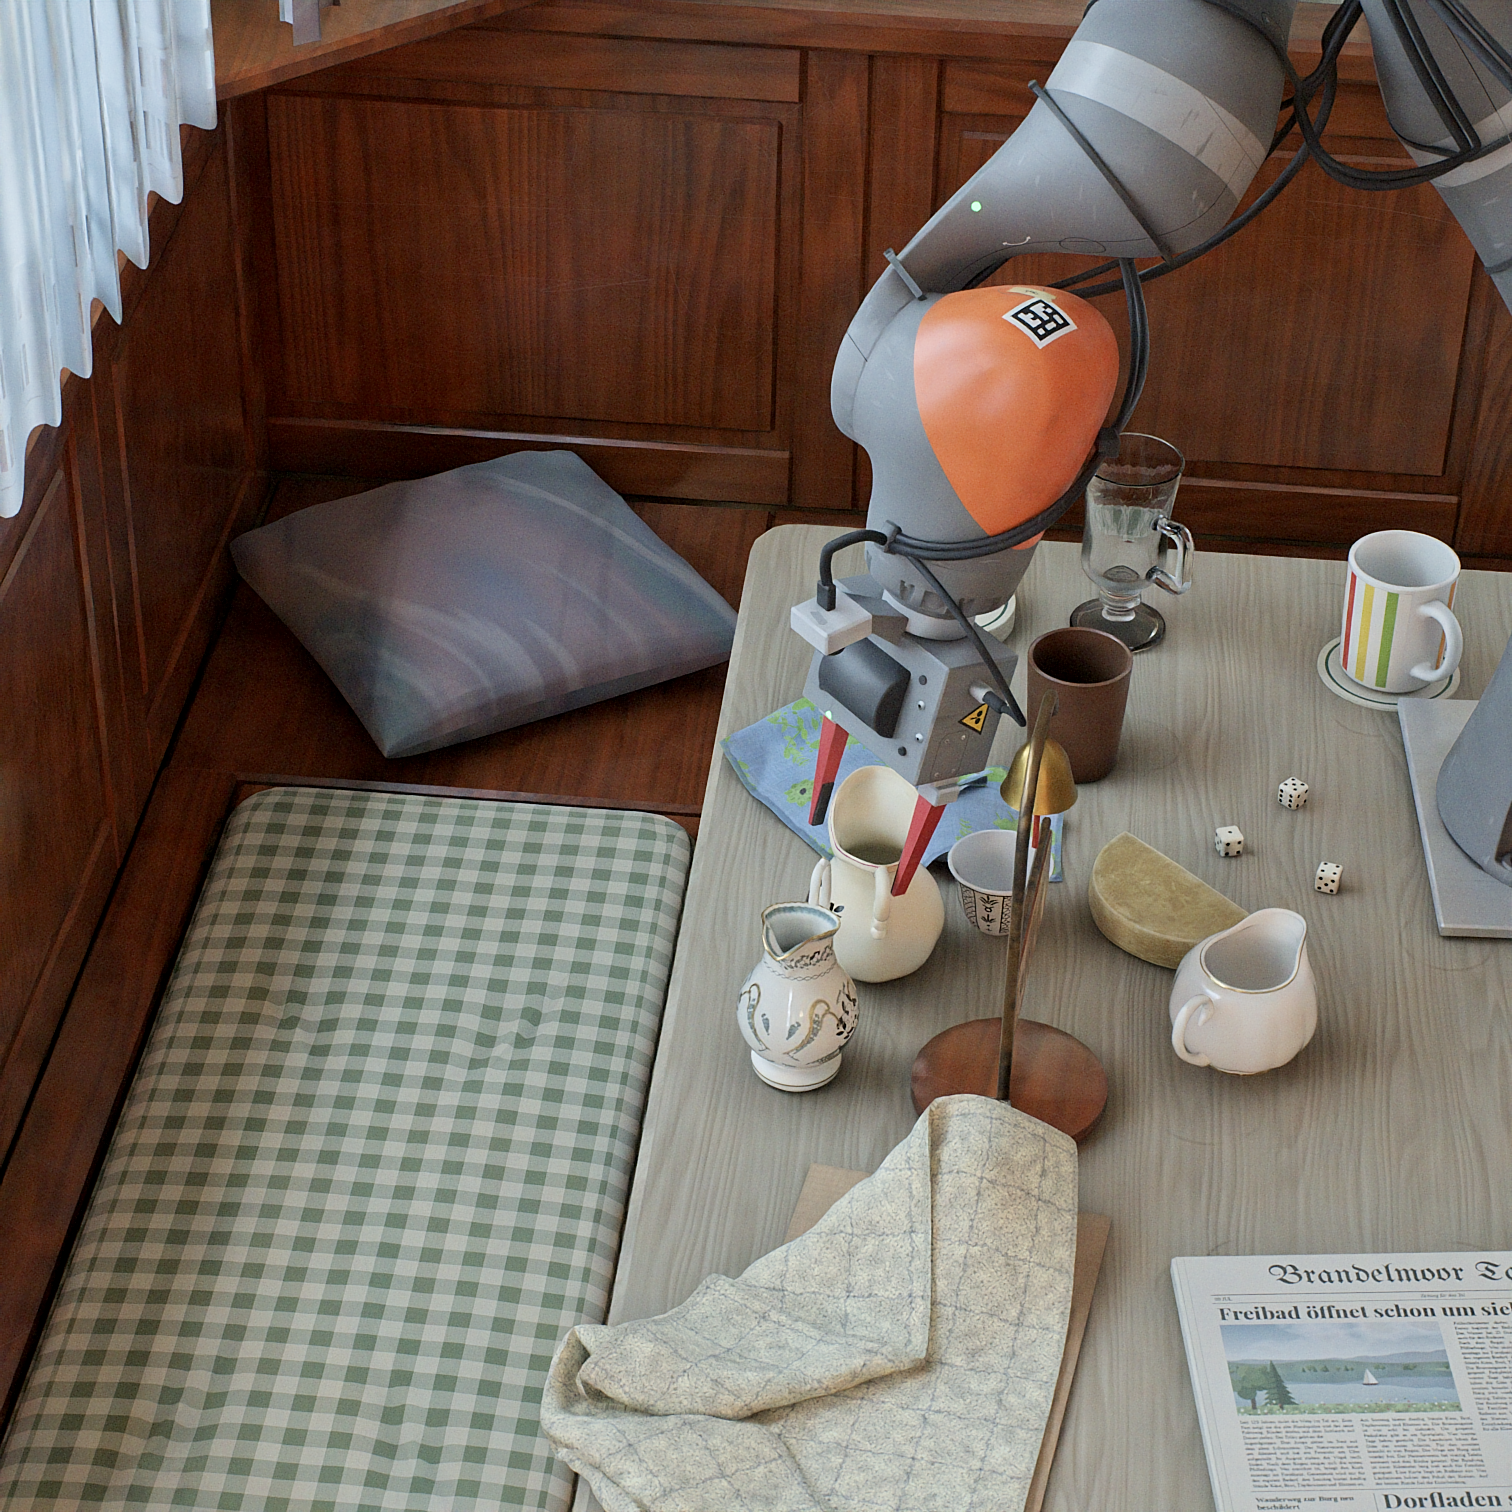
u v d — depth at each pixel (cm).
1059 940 241.3
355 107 321.9
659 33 312.3
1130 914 239.3
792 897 244.4
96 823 288.8
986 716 223.4
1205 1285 213.4
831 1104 227.4
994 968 238.7
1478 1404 206.1
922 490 214.0
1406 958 240.6
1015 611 273.3
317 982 278.0
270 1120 264.7
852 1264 212.3
